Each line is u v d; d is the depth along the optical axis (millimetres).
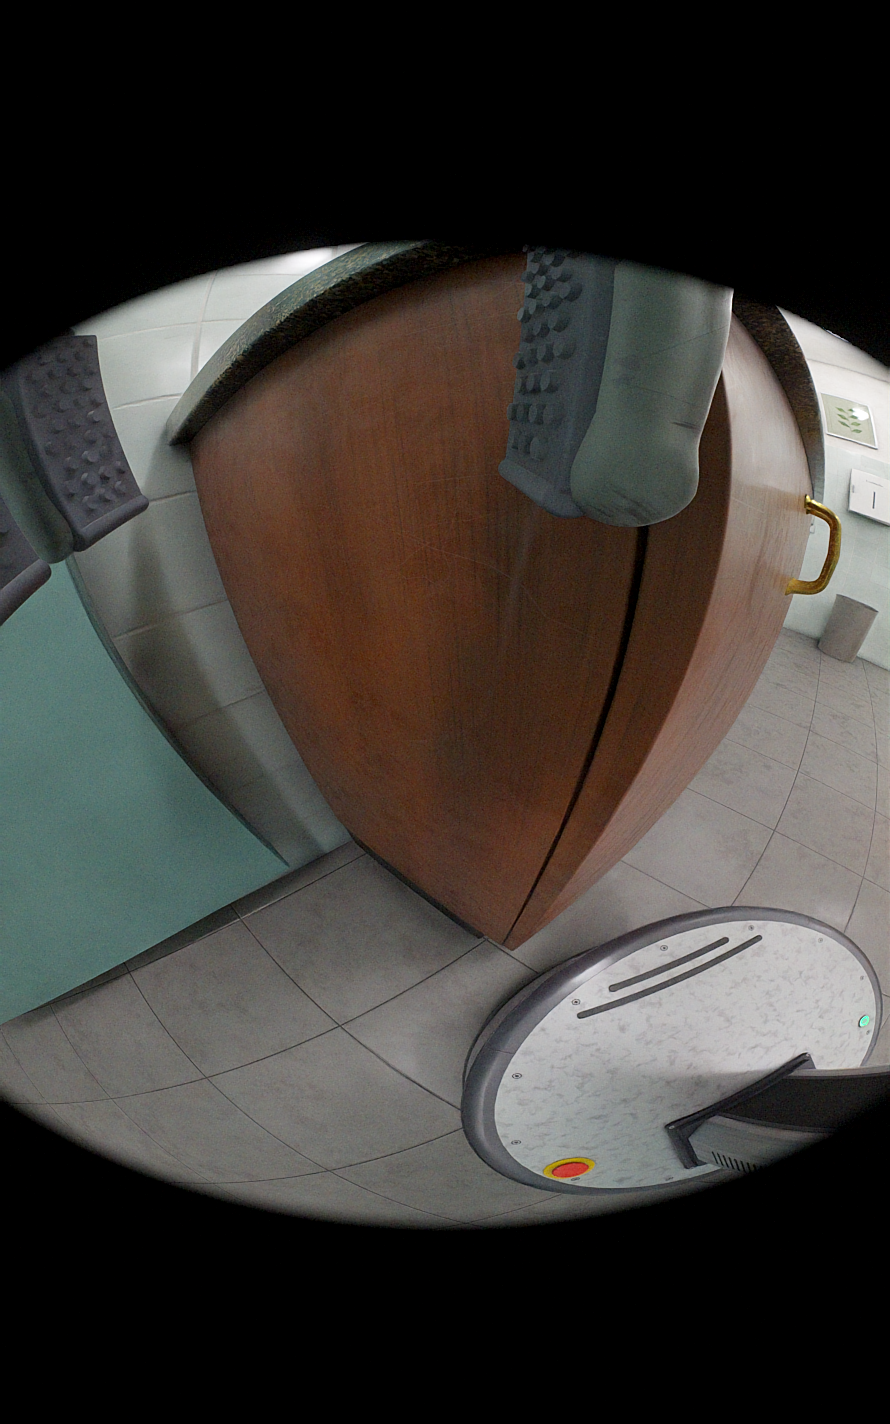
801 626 1709
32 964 234
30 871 239
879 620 1253
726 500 51
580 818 157
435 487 96
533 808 176
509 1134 124
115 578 248
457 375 56
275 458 136
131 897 358
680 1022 222
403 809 326
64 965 281
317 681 280
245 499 185
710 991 246
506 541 96
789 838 637
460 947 539
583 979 290
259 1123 188
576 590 92
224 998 428
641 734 109
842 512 1004
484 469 81
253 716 449
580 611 96
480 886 320
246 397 108
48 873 258
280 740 498
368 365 63
